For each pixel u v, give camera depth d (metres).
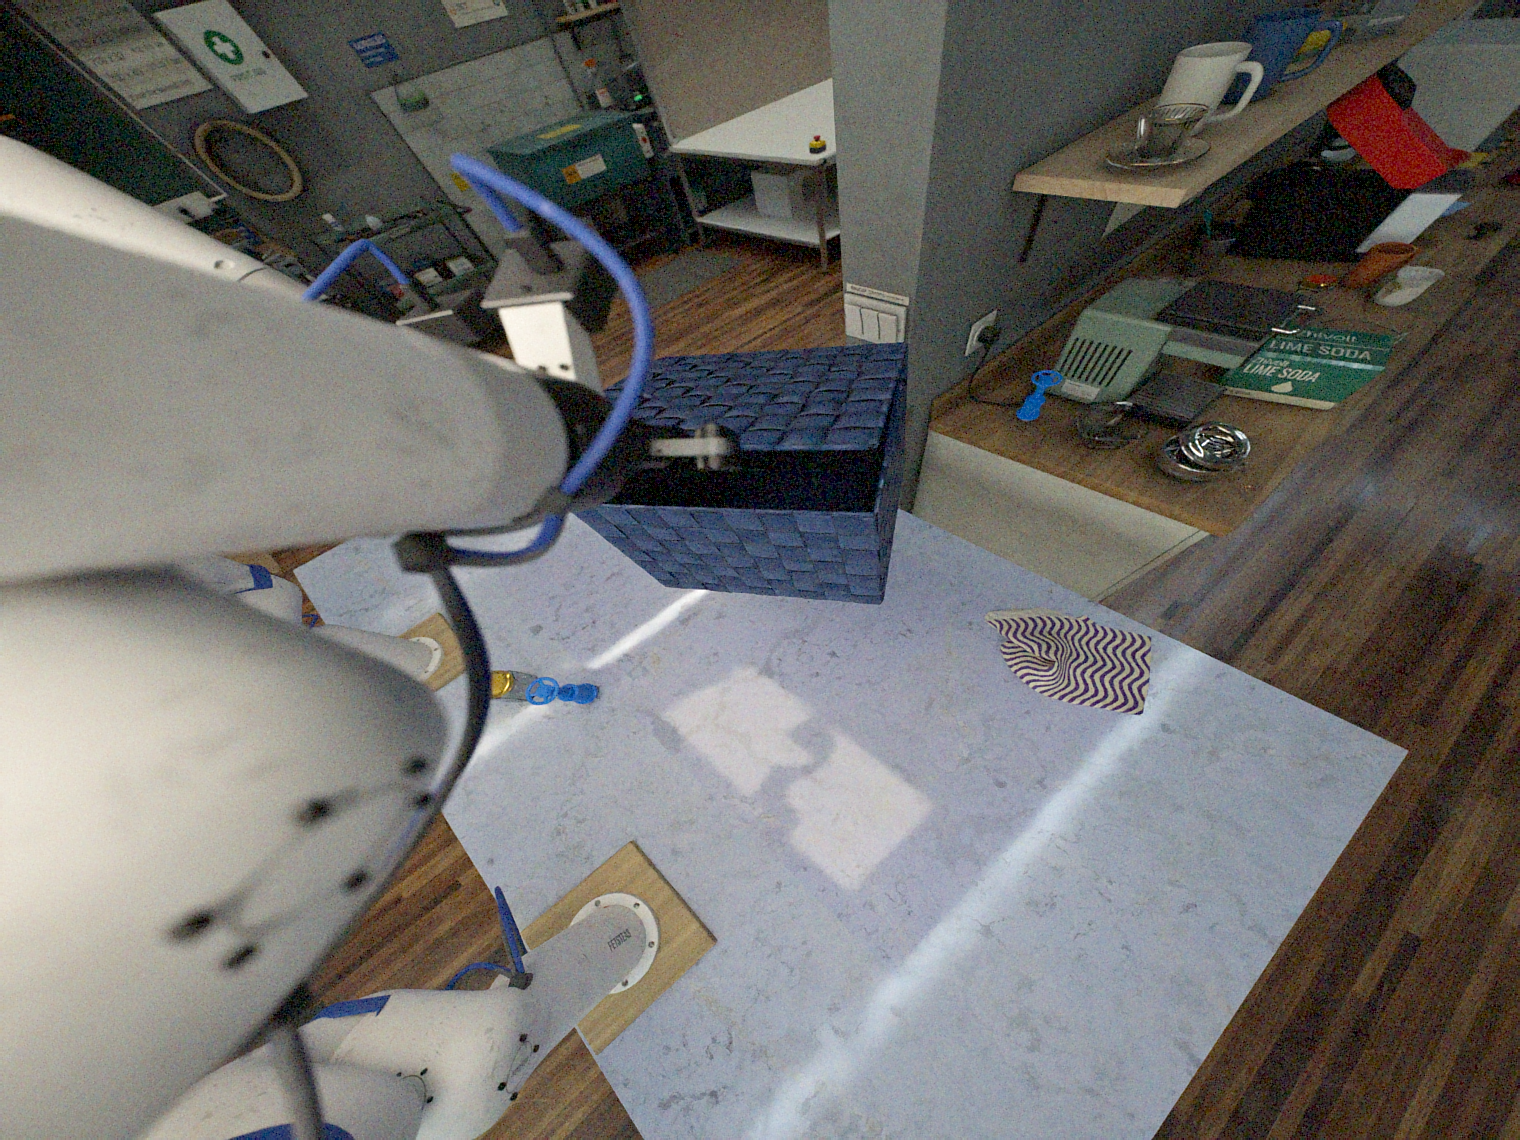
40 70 1.963
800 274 3.235
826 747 0.715
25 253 0.061
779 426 0.341
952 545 0.888
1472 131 1.306
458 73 2.707
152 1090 0.075
